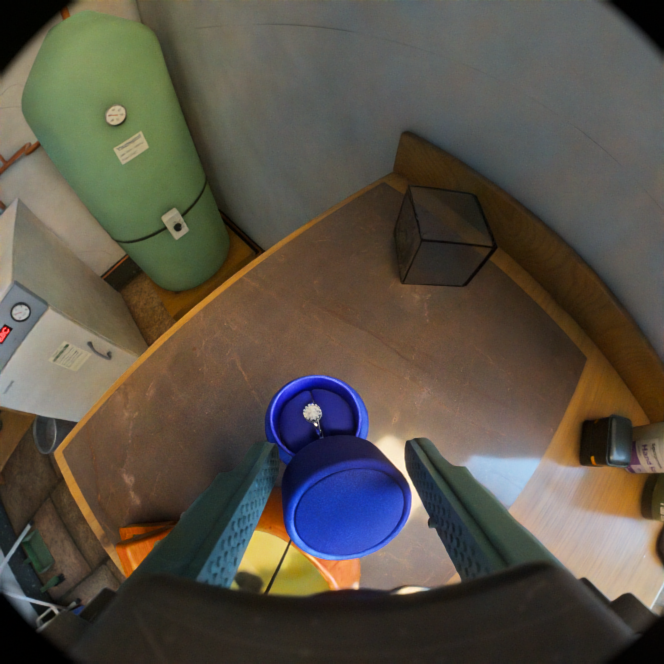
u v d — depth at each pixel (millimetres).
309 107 394
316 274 291
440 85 228
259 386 245
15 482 761
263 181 725
